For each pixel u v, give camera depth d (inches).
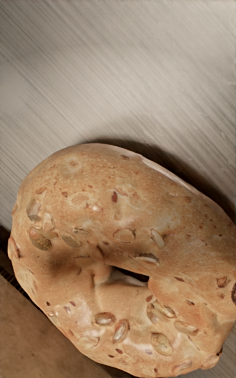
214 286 4.76
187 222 4.45
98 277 6.17
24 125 5.74
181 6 3.84
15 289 7.08
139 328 6.02
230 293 4.88
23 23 4.74
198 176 4.94
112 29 4.30
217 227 4.58
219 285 4.74
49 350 7.06
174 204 4.47
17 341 6.85
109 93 4.80
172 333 5.72
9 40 4.98
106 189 4.45
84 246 5.40
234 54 3.89
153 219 4.43
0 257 7.80
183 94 4.38
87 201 4.52
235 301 4.88
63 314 6.41
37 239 5.23
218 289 4.78
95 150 4.68
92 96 4.93
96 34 4.41
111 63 4.55
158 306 5.39
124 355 6.23
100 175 4.47
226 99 4.20
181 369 5.85
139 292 6.03
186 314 5.20
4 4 4.69
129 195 4.43
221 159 4.65
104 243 5.10
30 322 7.04
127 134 5.04
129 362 6.34
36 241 5.26
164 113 4.63
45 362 6.97
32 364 6.86
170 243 4.53
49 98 5.25
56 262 5.70
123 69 4.53
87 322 6.27
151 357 5.95
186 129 4.63
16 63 5.14
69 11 4.39
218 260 4.57
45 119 5.50
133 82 4.57
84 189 4.51
